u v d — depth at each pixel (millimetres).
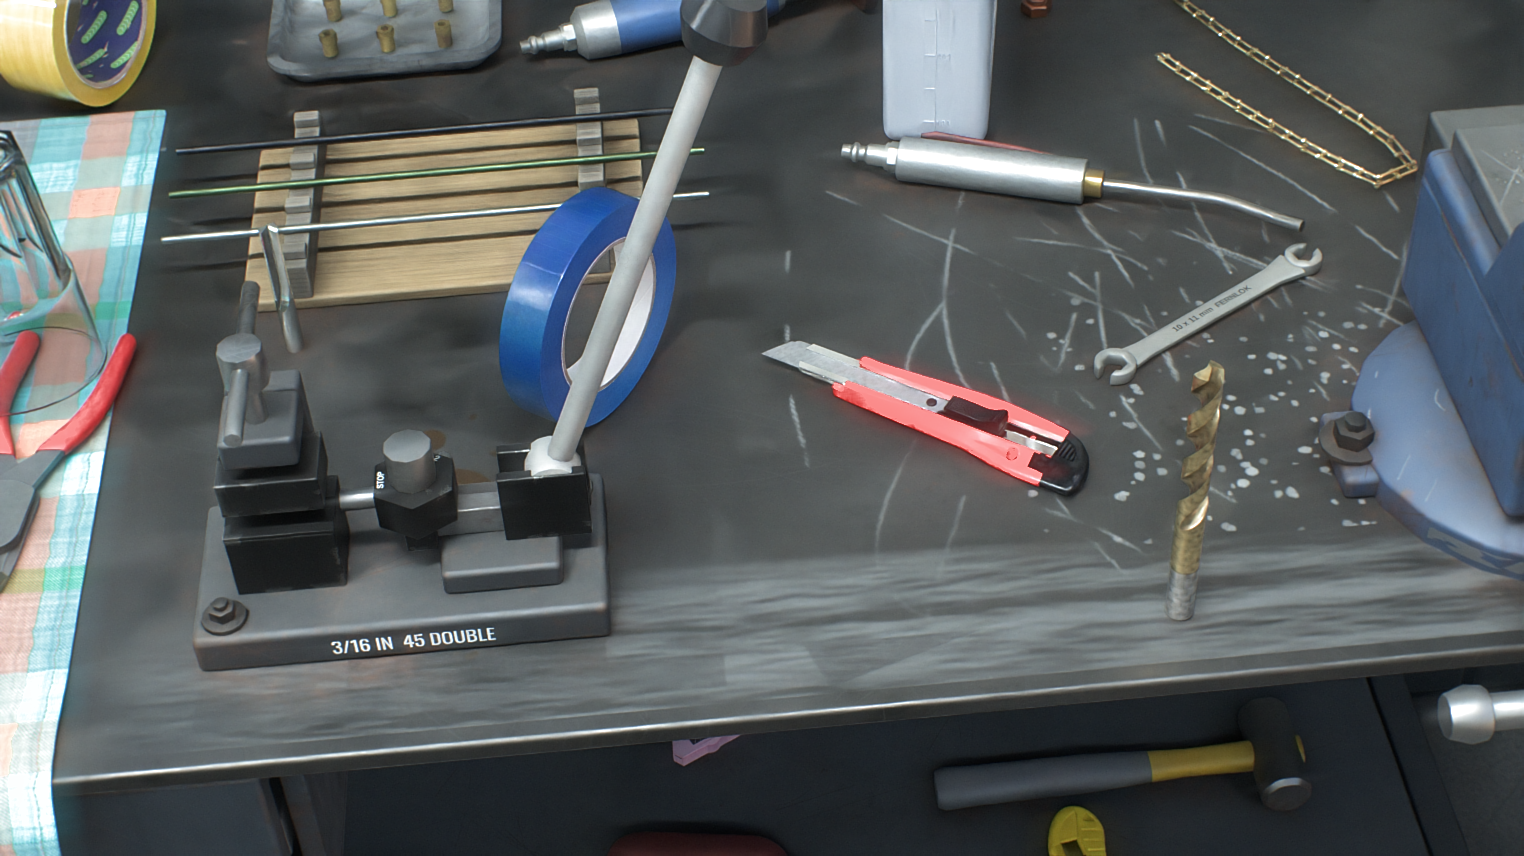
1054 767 1809
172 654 1059
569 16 1432
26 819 1004
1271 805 1793
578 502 1040
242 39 1428
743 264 1248
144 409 1182
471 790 1849
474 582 1044
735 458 1138
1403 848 1772
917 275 1236
